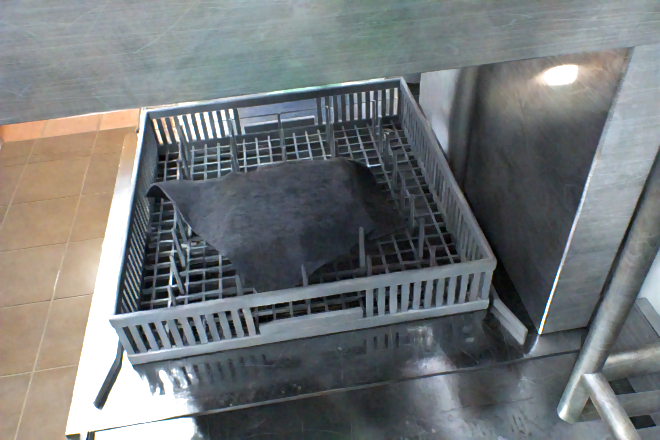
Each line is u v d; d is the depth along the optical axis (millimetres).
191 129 1195
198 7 397
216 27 409
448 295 778
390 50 441
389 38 434
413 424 689
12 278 2156
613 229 649
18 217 2418
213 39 414
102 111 438
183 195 903
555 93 634
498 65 777
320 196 882
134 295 813
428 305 786
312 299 999
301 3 406
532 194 729
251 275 815
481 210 926
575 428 674
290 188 889
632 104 535
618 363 232
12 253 2256
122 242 806
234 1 398
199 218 879
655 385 662
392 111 1149
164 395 736
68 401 1757
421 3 420
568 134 619
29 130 2922
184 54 418
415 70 456
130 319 710
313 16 414
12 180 2614
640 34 465
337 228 847
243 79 438
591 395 228
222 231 837
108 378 749
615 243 667
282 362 763
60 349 1903
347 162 941
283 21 413
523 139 732
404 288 754
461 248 868
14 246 2286
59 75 414
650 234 179
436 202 967
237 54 424
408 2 418
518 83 723
